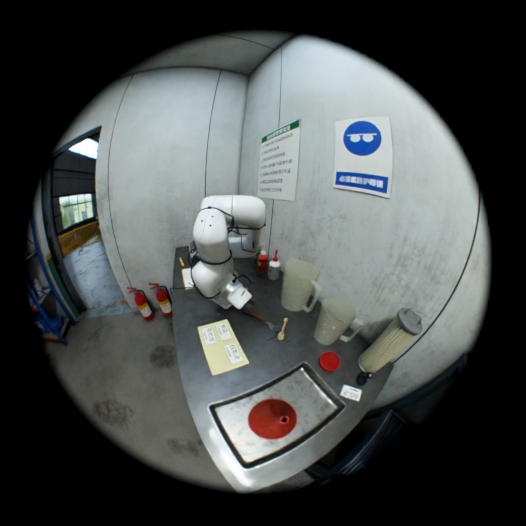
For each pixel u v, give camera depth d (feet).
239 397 0.790
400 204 0.808
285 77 1.090
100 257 7.760
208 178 3.598
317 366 1.101
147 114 1.525
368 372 0.785
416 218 0.686
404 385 0.582
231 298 1.419
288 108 1.532
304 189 1.944
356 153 1.025
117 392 1.232
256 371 1.078
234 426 0.555
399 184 0.745
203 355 1.169
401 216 0.834
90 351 1.693
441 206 0.393
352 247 1.460
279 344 1.381
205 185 3.660
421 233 0.667
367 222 1.215
